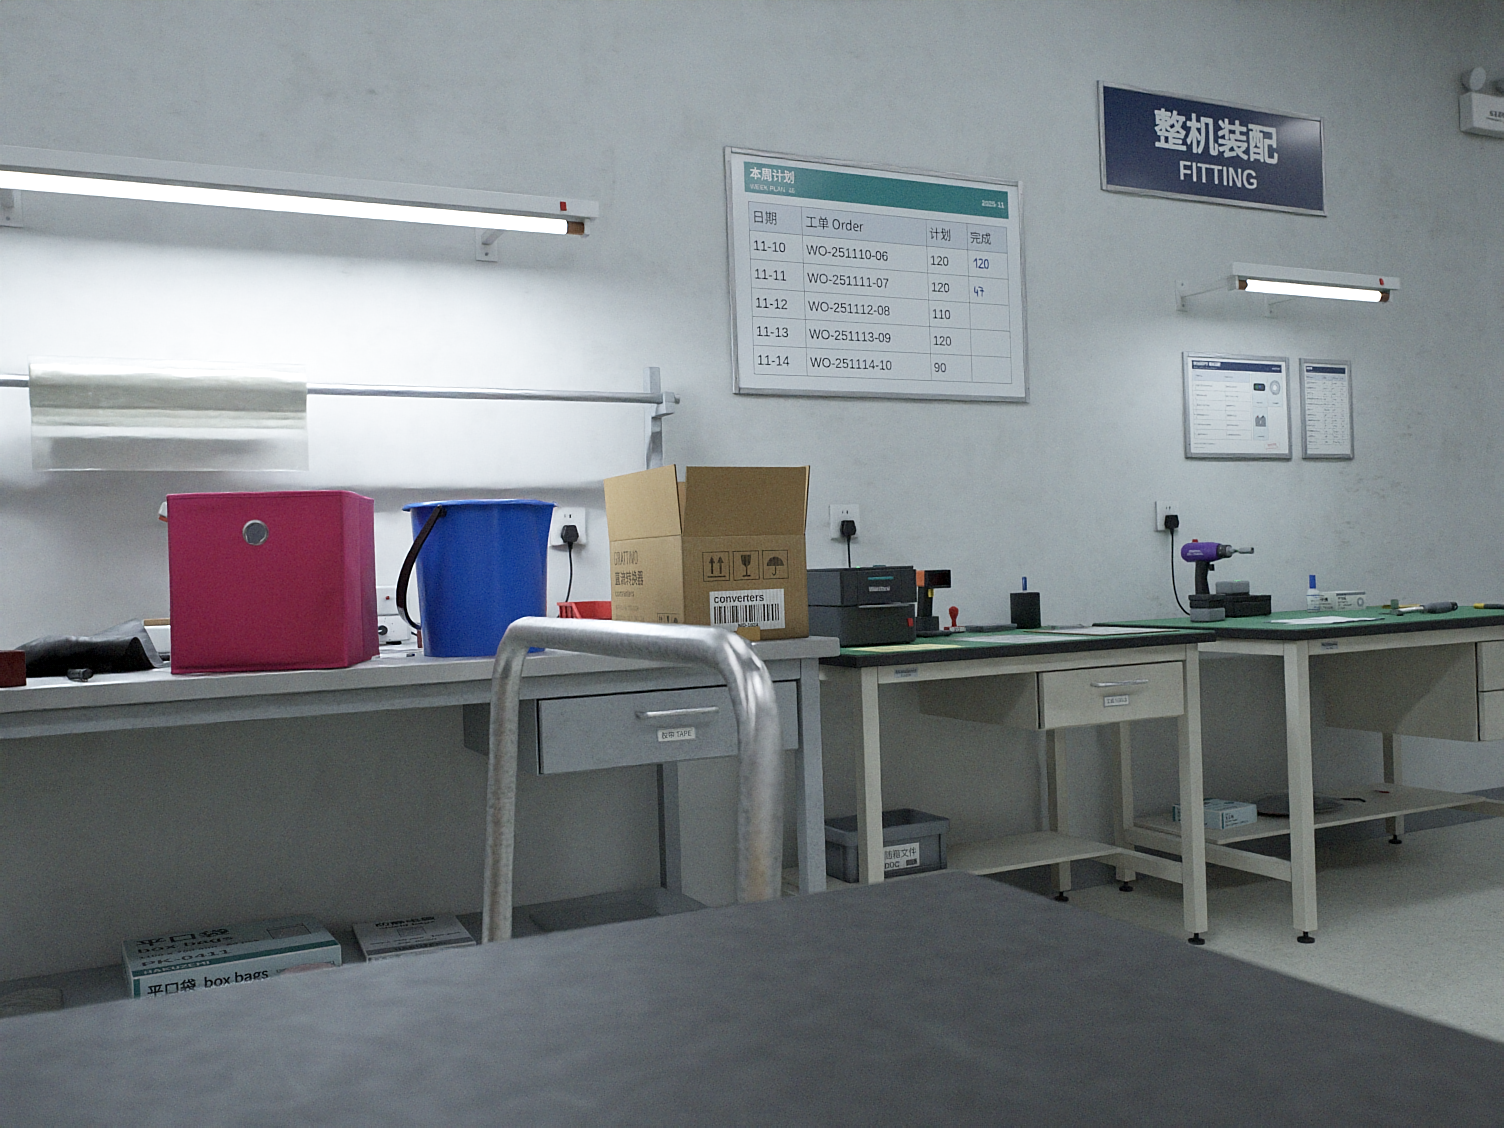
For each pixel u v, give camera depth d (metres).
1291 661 3.207
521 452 3.116
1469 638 3.467
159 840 2.766
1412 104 4.483
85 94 2.726
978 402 3.687
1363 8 4.385
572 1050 0.377
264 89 2.878
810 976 0.437
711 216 3.340
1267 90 4.189
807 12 3.469
